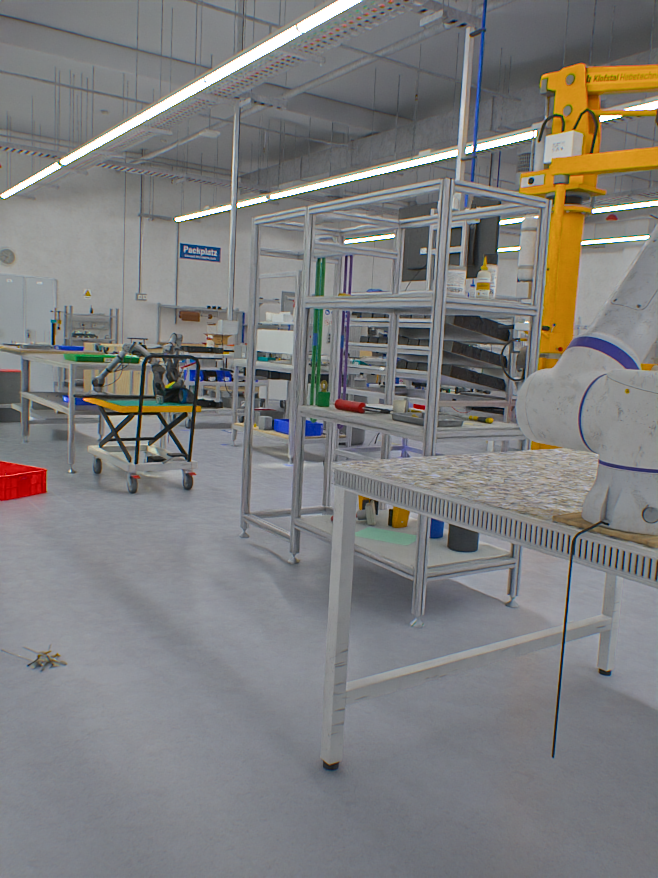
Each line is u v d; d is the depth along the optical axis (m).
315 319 4.492
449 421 3.307
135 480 5.536
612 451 1.429
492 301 3.301
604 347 1.559
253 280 4.353
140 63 9.578
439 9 5.038
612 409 1.429
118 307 15.396
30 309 11.001
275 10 8.171
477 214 3.680
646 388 1.379
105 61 9.349
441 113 11.511
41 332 11.123
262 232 16.903
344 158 12.274
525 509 1.595
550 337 5.130
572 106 5.298
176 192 15.736
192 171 15.862
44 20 8.774
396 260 4.189
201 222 16.111
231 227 8.046
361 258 18.407
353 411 3.745
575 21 8.047
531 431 1.615
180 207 15.823
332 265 17.991
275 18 8.377
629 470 1.404
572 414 1.503
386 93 10.717
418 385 7.294
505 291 19.049
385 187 17.290
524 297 5.597
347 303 3.622
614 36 8.375
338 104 11.179
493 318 6.307
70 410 6.168
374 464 2.069
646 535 1.380
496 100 9.580
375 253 4.103
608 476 1.438
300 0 7.895
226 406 9.805
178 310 16.087
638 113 4.981
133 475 5.522
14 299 10.868
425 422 3.169
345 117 11.271
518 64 9.354
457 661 2.379
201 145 14.290
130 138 8.864
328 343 18.212
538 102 9.039
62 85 9.620
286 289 17.412
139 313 15.645
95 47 9.266
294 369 7.117
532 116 9.118
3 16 8.689
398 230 4.169
